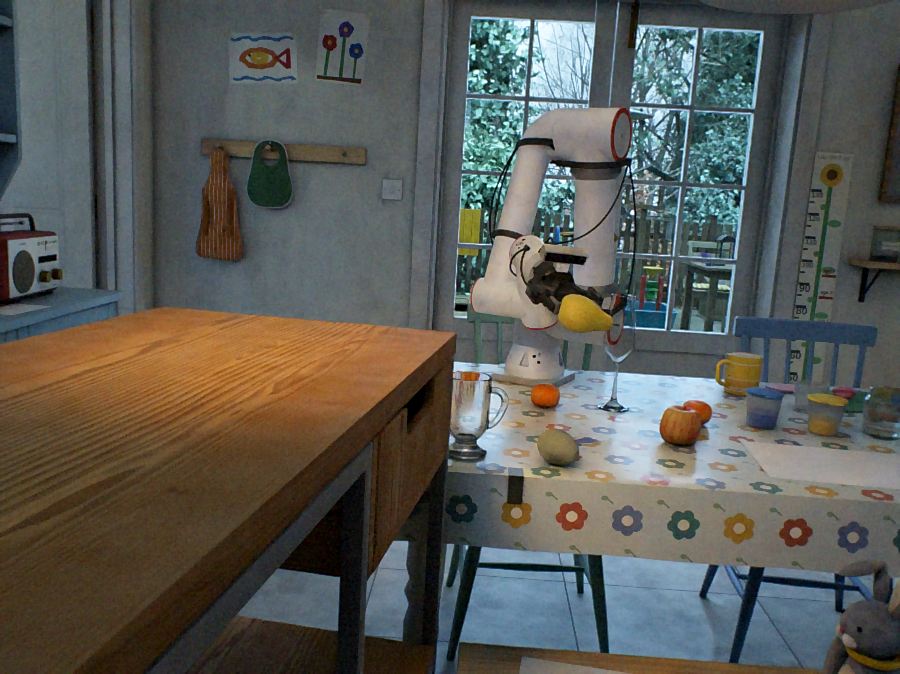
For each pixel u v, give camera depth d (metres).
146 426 0.682
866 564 1.173
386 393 0.843
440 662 2.078
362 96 3.441
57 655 0.352
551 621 2.313
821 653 2.229
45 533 0.470
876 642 1.116
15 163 2.123
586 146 1.729
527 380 1.925
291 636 1.299
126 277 3.404
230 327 1.171
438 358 1.108
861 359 2.348
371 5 3.375
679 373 3.834
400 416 0.895
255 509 0.523
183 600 0.433
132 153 3.318
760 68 3.568
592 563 2.085
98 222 3.368
